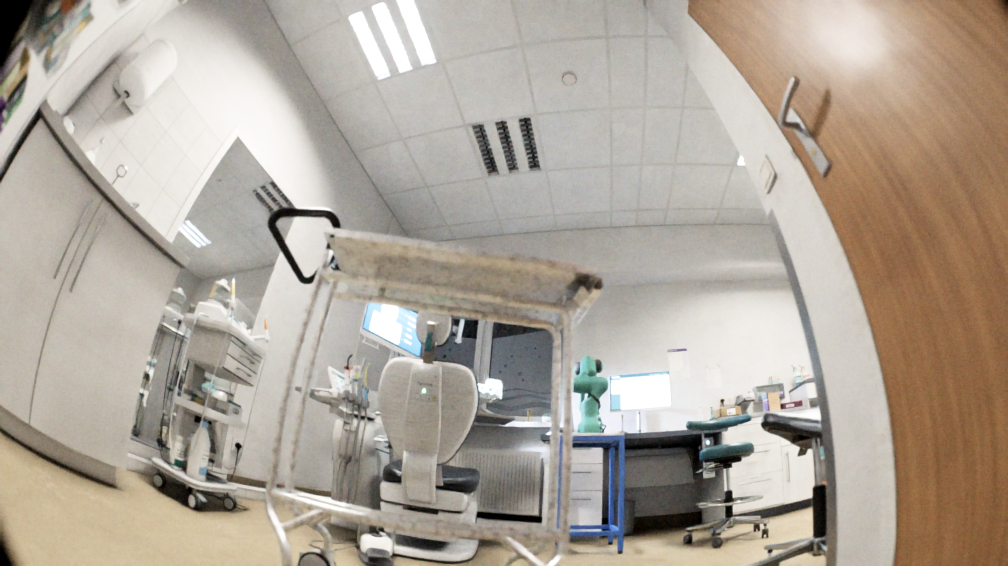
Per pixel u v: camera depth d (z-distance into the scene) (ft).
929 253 0.864
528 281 3.265
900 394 1.080
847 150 1.429
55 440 0.981
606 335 11.390
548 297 3.500
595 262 11.727
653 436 7.543
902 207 1.031
